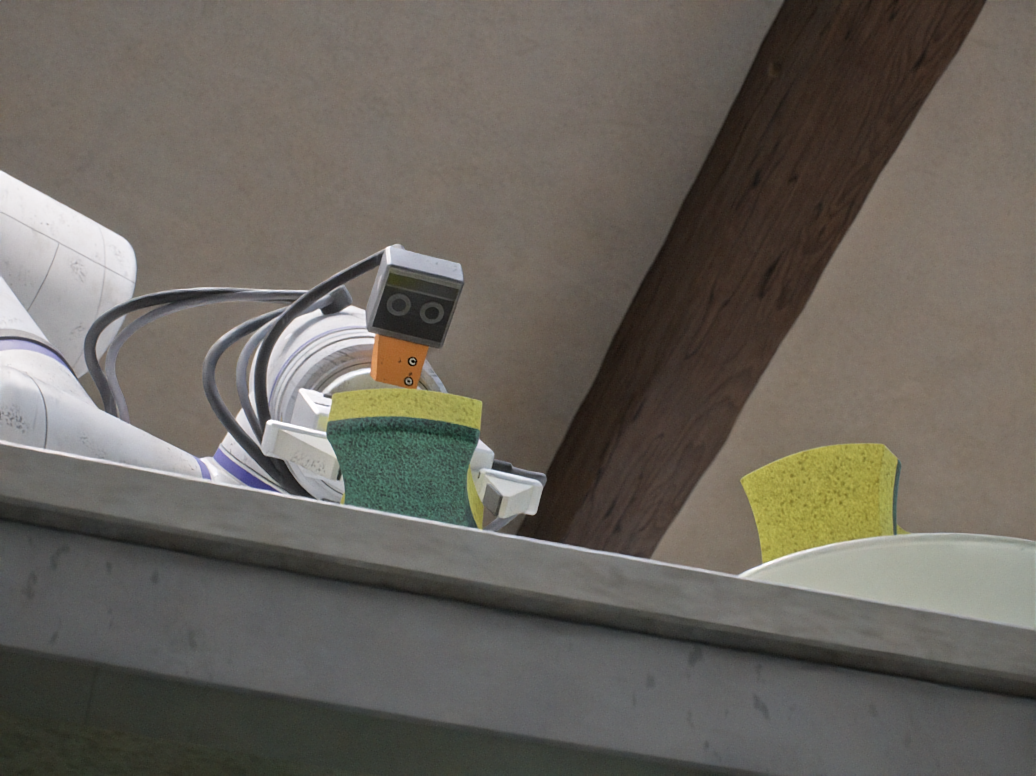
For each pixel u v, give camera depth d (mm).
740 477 4729
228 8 3673
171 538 733
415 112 3860
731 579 772
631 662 757
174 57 3775
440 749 743
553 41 3700
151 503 732
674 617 759
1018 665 783
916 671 779
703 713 754
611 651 758
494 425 4621
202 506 736
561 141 3902
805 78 3412
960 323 4258
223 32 3720
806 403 4499
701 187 3897
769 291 3831
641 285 4205
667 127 3857
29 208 1849
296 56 3760
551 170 3966
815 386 4450
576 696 746
